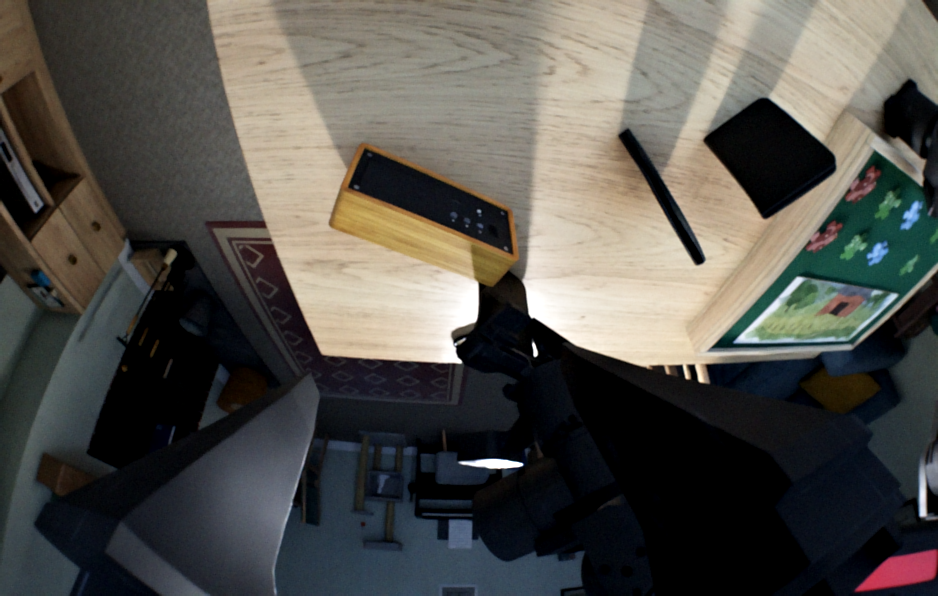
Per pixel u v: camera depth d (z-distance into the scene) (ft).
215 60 2.440
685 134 0.878
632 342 1.762
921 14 0.355
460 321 1.571
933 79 0.491
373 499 9.860
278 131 0.848
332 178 0.987
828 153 0.561
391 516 9.684
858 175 0.751
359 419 9.560
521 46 0.718
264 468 0.237
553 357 0.984
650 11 0.627
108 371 3.620
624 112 0.843
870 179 0.747
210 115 2.870
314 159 0.931
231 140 3.142
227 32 0.609
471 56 0.737
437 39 0.702
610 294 1.447
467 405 8.679
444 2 0.634
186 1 1.917
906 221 0.858
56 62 1.759
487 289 1.105
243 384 6.889
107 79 2.198
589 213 1.118
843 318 1.432
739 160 0.762
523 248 1.238
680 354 1.899
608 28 0.672
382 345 1.720
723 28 0.626
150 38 2.060
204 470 0.173
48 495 2.063
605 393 0.281
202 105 2.764
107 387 3.569
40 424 2.206
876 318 1.481
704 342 1.519
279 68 0.711
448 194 0.974
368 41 0.692
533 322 1.269
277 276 4.842
